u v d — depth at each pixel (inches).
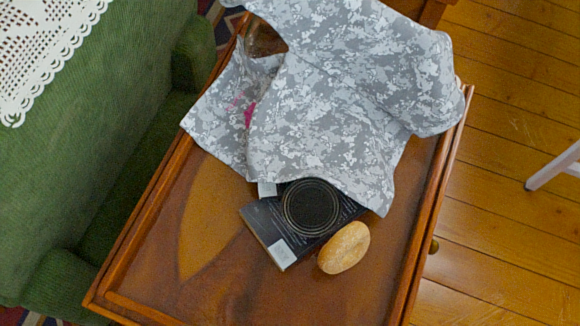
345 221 26.78
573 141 64.13
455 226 58.73
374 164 27.18
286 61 26.73
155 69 40.75
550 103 66.53
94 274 39.69
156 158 45.58
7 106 22.33
